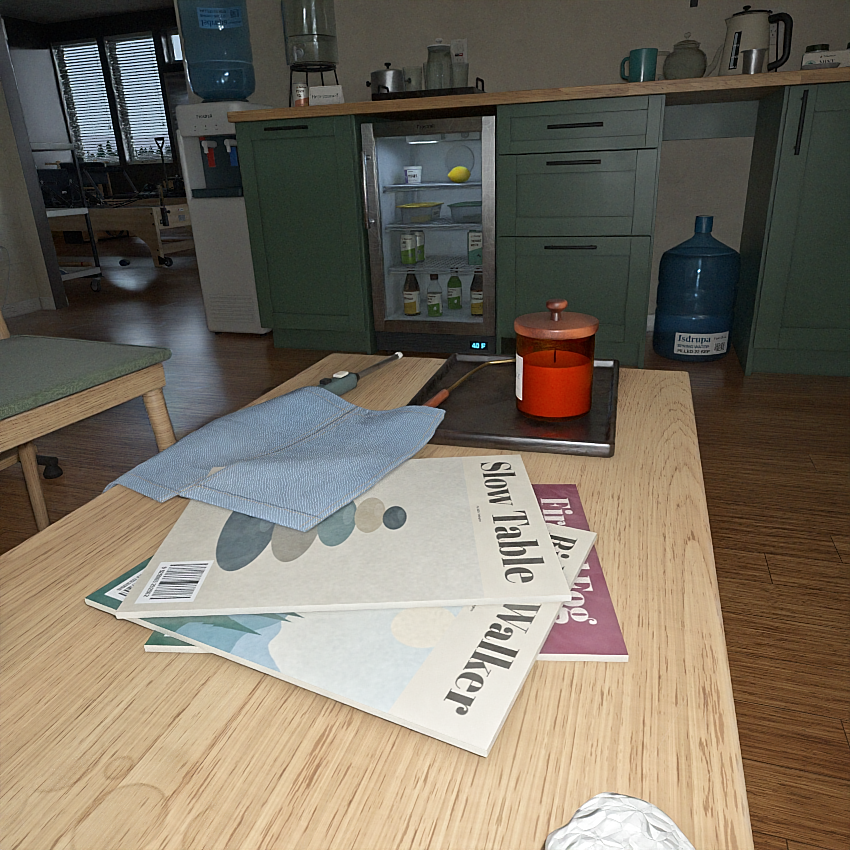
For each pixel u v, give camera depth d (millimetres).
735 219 2575
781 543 1261
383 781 298
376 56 2773
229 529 486
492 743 307
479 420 695
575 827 238
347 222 2427
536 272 2287
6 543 1371
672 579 431
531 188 2196
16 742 326
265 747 318
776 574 1170
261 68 2940
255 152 2450
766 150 2138
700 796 285
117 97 10156
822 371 2175
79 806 292
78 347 1075
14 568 473
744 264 2424
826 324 2068
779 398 1995
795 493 1442
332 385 780
